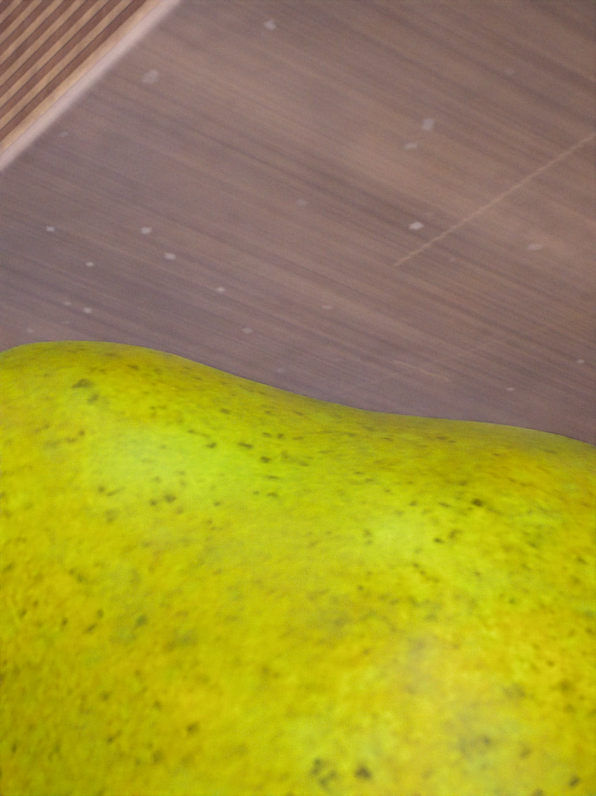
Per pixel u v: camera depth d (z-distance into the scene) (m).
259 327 0.243
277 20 0.194
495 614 0.110
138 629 0.114
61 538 0.120
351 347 0.247
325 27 0.194
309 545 0.114
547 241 0.226
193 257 0.230
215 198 0.220
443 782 0.104
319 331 0.244
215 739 0.107
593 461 0.126
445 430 0.128
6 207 0.222
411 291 0.236
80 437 0.125
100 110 0.207
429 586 0.111
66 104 0.206
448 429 0.128
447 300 0.237
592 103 0.204
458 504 0.116
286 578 0.113
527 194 0.218
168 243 0.228
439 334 0.244
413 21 0.193
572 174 0.215
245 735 0.107
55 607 0.118
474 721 0.106
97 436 0.124
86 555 0.119
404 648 0.108
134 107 0.206
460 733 0.105
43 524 0.121
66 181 0.218
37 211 0.223
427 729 0.105
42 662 0.117
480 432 0.128
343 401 0.259
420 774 0.104
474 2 0.191
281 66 0.200
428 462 0.121
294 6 0.192
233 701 0.108
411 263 0.230
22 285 0.236
